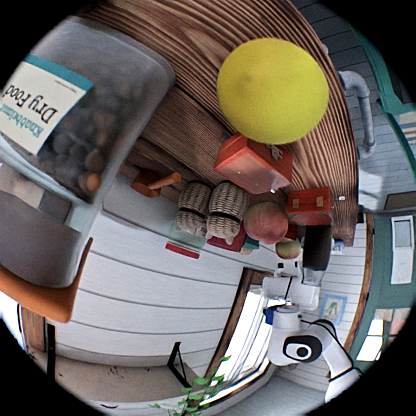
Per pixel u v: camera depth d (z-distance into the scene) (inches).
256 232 9.55
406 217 29.84
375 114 17.06
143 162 10.87
